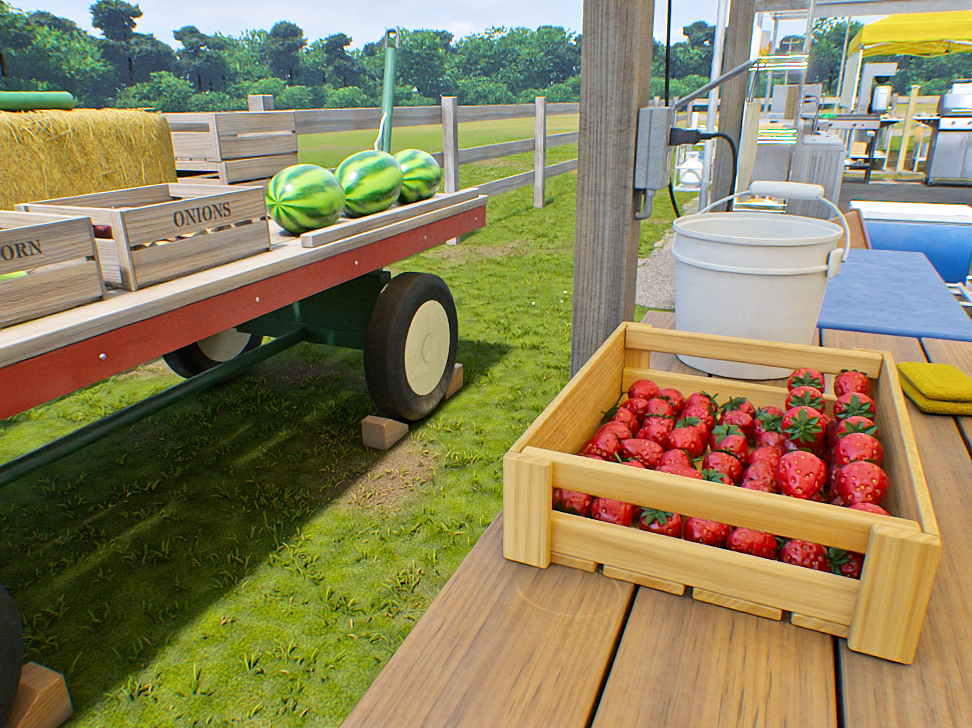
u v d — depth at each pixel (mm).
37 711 1391
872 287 1459
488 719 380
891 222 3828
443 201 2603
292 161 2982
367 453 2543
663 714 382
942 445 672
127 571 1917
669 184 1151
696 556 456
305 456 2527
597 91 1066
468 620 452
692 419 636
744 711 383
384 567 1920
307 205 2019
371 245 2176
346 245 2045
